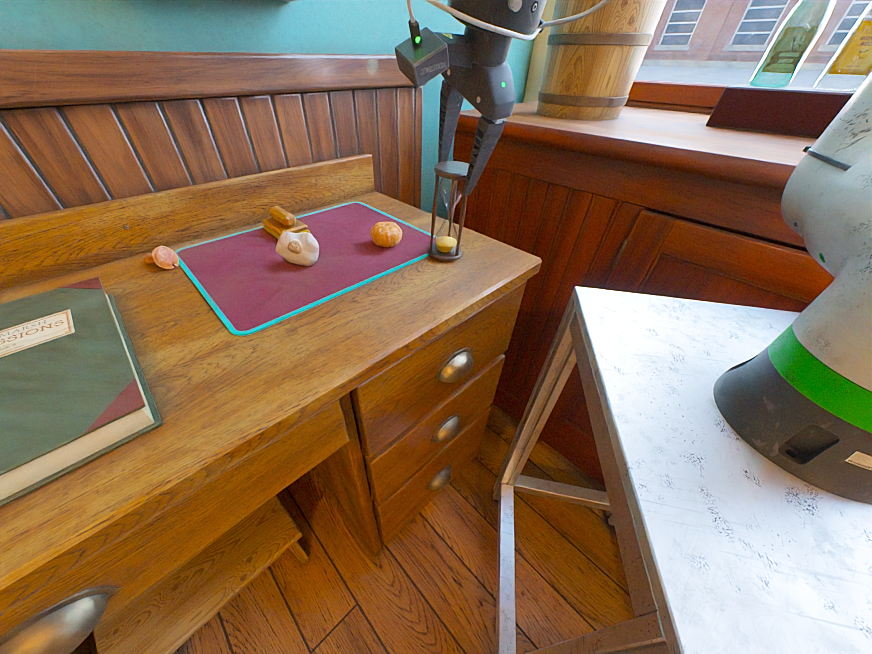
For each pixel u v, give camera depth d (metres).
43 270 0.515
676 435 0.316
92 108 0.489
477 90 0.374
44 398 0.303
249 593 0.837
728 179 0.512
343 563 0.889
